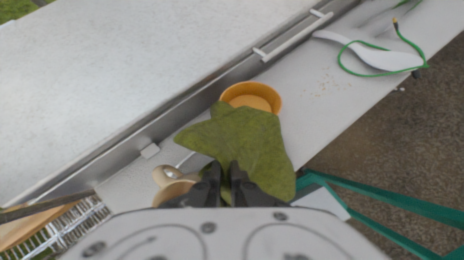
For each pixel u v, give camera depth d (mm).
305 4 280
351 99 342
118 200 305
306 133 325
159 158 325
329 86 354
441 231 975
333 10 363
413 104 1228
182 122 345
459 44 1367
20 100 250
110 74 256
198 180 227
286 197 277
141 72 254
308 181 904
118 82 251
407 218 1004
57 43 283
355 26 401
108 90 247
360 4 424
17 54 280
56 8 312
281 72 372
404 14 397
